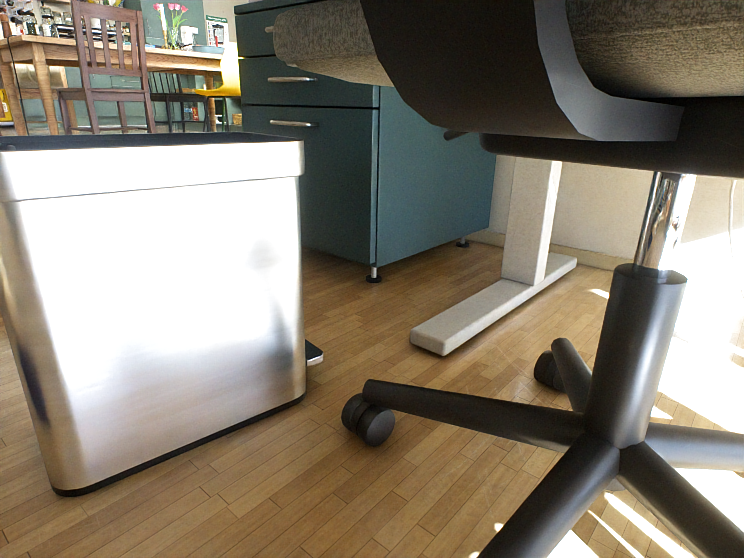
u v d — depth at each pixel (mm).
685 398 684
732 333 888
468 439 590
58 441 467
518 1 132
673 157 235
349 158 974
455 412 494
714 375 745
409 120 993
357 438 588
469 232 1318
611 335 387
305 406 648
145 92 3152
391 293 1043
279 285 576
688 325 917
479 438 593
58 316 430
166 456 543
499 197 1378
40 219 401
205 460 547
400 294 1038
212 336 537
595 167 1188
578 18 180
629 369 381
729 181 1020
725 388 711
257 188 521
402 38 170
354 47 277
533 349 814
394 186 1009
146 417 513
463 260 1277
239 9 1077
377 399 547
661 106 208
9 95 3424
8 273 403
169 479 518
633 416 393
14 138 510
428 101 190
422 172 1075
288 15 318
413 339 798
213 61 3753
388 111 935
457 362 767
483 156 1272
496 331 876
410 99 196
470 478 528
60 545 439
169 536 451
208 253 506
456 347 792
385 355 784
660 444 420
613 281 385
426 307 974
